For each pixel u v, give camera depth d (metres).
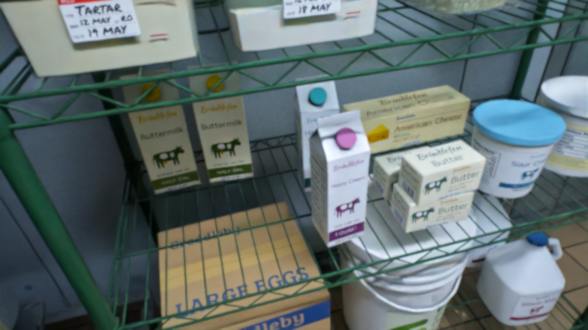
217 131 0.763
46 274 1.046
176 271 0.803
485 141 0.709
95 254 1.053
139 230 1.048
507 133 0.677
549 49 1.084
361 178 0.606
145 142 0.737
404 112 0.858
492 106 0.760
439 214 0.676
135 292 1.143
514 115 0.727
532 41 1.005
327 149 0.564
